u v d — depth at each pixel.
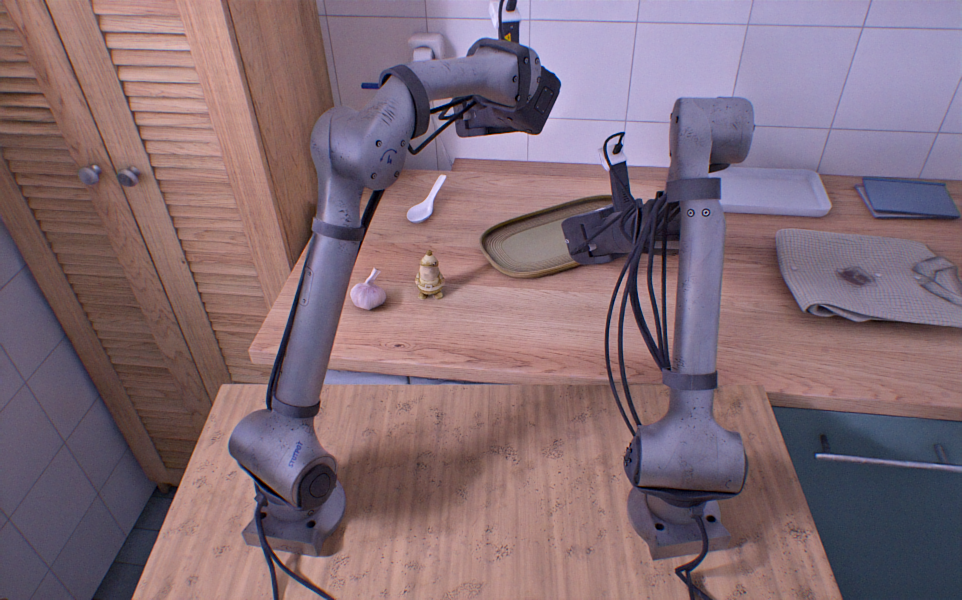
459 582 0.777
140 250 1.370
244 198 1.256
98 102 1.167
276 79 1.230
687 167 0.720
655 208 0.762
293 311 0.778
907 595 1.317
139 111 1.181
